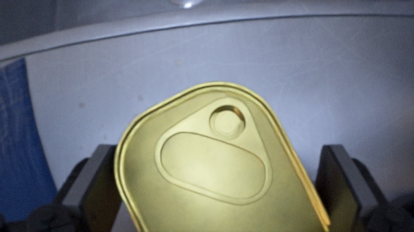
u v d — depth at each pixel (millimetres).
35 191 183
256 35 198
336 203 94
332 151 104
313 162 184
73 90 195
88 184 88
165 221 103
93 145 189
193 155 107
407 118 187
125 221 181
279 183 105
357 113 189
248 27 199
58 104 194
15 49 202
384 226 68
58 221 72
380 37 197
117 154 104
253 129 106
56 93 195
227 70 194
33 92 195
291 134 187
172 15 202
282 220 103
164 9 440
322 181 110
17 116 192
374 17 199
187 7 439
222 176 105
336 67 194
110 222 100
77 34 202
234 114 108
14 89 195
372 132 186
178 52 197
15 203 182
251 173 105
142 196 105
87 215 82
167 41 198
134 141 108
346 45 196
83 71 197
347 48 196
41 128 191
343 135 187
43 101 194
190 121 107
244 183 105
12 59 200
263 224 102
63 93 195
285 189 104
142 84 194
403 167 182
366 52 195
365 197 80
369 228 68
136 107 192
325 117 189
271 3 203
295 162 105
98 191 91
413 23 198
